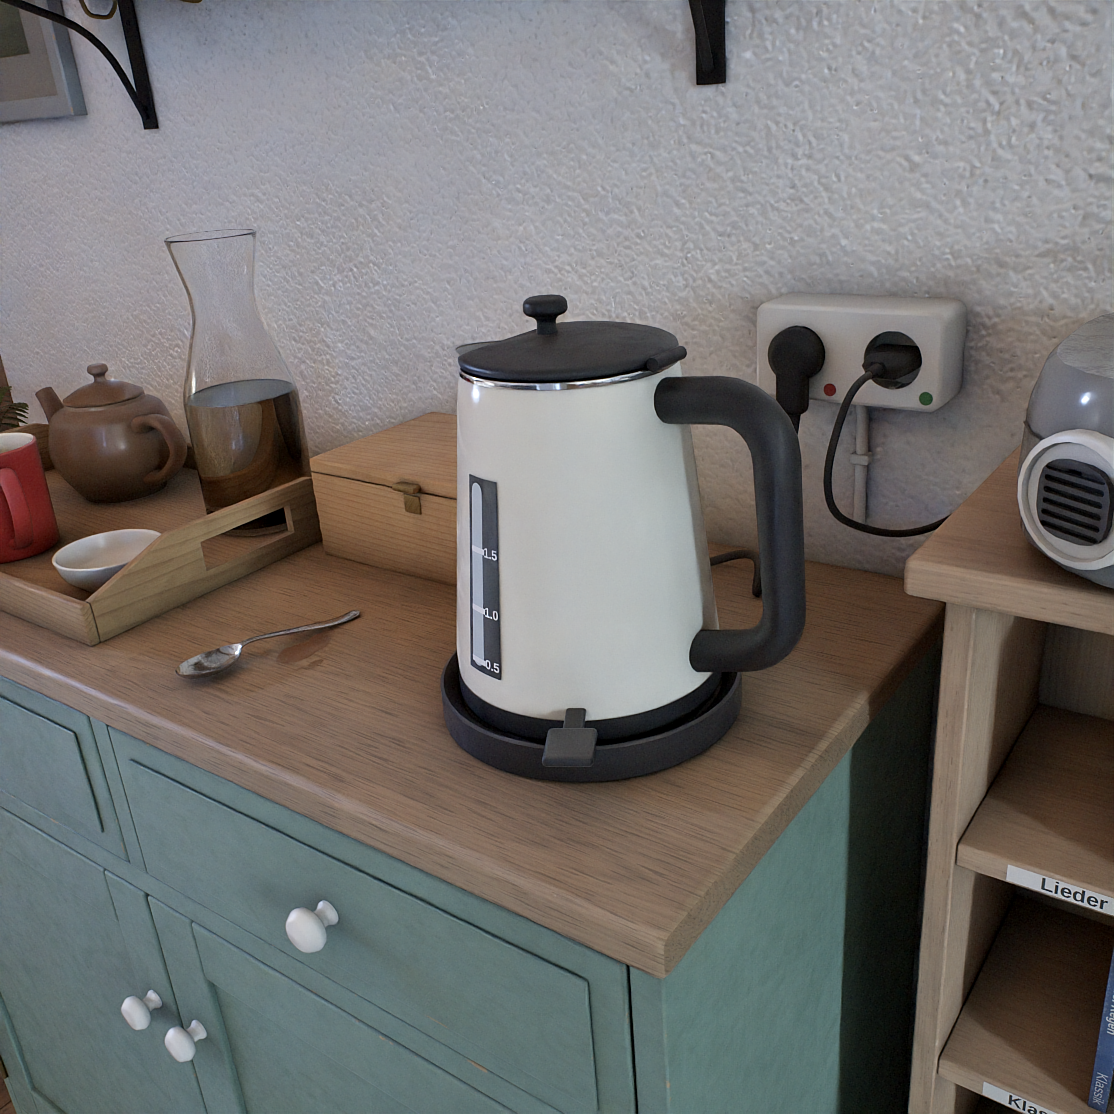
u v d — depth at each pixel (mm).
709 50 738
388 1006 664
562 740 544
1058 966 749
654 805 556
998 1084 667
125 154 1171
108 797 802
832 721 616
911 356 695
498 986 580
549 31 817
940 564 530
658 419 545
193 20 1037
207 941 788
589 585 552
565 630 560
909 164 699
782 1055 665
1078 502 465
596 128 823
